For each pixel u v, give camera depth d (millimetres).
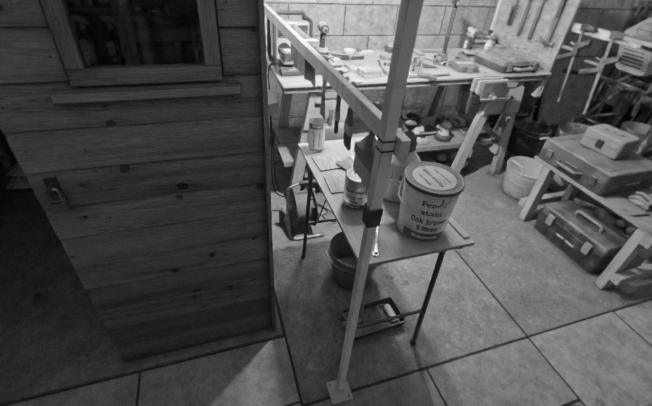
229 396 1424
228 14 853
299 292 1858
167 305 1372
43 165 929
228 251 1303
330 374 1519
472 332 1726
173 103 936
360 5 2718
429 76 2143
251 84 969
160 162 1027
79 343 1559
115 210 1067
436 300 1869
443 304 1850
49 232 2098
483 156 3199
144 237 1156
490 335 1718
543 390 1518
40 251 1974
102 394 1402
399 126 2861
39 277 1832
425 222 1117
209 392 1432
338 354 1594
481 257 2150
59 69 815
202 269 1323
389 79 694
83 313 1679
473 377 1546
